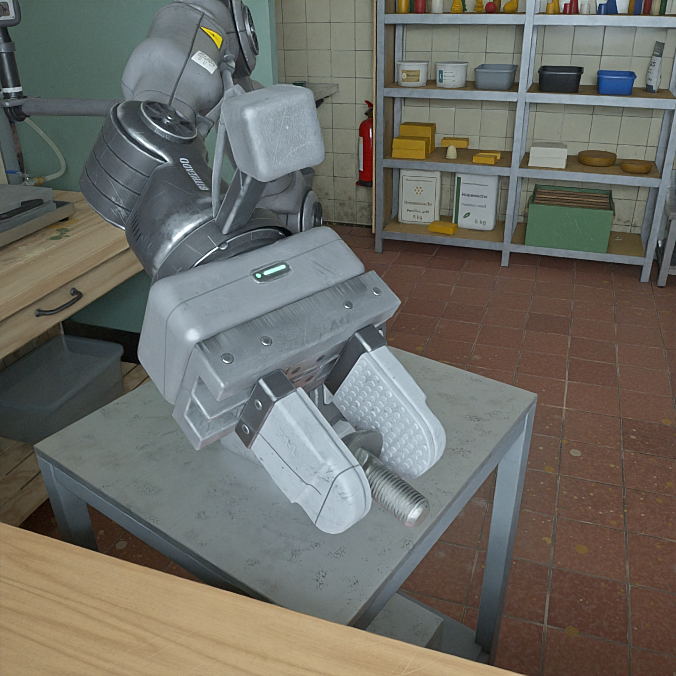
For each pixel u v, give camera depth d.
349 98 3.939
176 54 0.374
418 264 3.707
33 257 1.616
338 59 3.854
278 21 3.868
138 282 2.387
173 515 0.805
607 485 2.038
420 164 3.552
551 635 1.564
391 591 0.745
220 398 0.233
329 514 0.243
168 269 0.262
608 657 1.505
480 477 0.907
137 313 2.458
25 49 2.100
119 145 0.284
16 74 0.959
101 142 0.292
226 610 0.584
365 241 4.058
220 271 0.256
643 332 2.938
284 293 0.261
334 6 3.723
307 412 0.240
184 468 0.885
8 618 0.577
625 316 3.084
